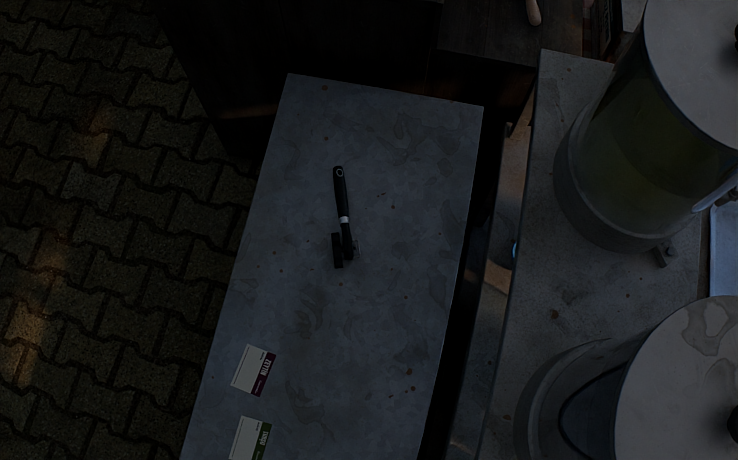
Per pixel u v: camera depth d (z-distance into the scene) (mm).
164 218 2255
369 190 1261
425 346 1136
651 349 488
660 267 876
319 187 1282
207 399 1175
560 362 784
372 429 1102
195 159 2317
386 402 1114
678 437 448
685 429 448
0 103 2570
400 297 1177
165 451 1971
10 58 2645
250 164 2267
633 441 463
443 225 1209
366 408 1117
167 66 2479
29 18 2707
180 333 2101
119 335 2136
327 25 1346
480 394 1158
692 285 855
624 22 1156
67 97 2513
